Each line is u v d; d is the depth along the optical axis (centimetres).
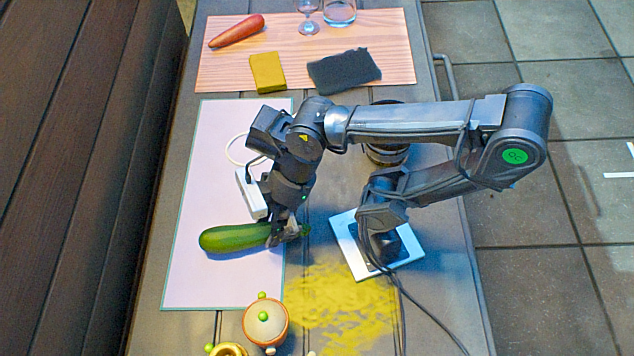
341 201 93.8
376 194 72.6
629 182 167.4
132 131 106.2
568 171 170.8
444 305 81.5
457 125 54.1
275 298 82.9
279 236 81.0
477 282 84.2
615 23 214.0
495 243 156.2
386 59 115.2
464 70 201.1
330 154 100.4
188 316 82.1
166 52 130.9
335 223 89.9
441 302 81.8
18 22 68.2
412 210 92.1
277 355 77.9
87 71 87.2
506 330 140.5
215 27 124.3
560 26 214.3
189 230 91.1
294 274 85.6
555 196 165.3
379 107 61.9
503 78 197.7
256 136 71.2
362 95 109.5
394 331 80.0
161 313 82.5
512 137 50.5
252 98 109.8
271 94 110.7
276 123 70.8
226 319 81.5
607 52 203.9
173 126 106.4
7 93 65.3
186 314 82.3
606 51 204.3
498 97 54.5
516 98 53.5
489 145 52.7
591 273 149.8
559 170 171.2
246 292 83.8
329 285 84.2
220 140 103.2
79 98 84.0
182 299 83.5
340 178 96.9
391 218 72.5
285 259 87.3
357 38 119.9
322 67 112.8
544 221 160.0
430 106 58.1
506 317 142.7
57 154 76.6
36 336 69.9
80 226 82.9
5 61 65.2
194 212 93.3
